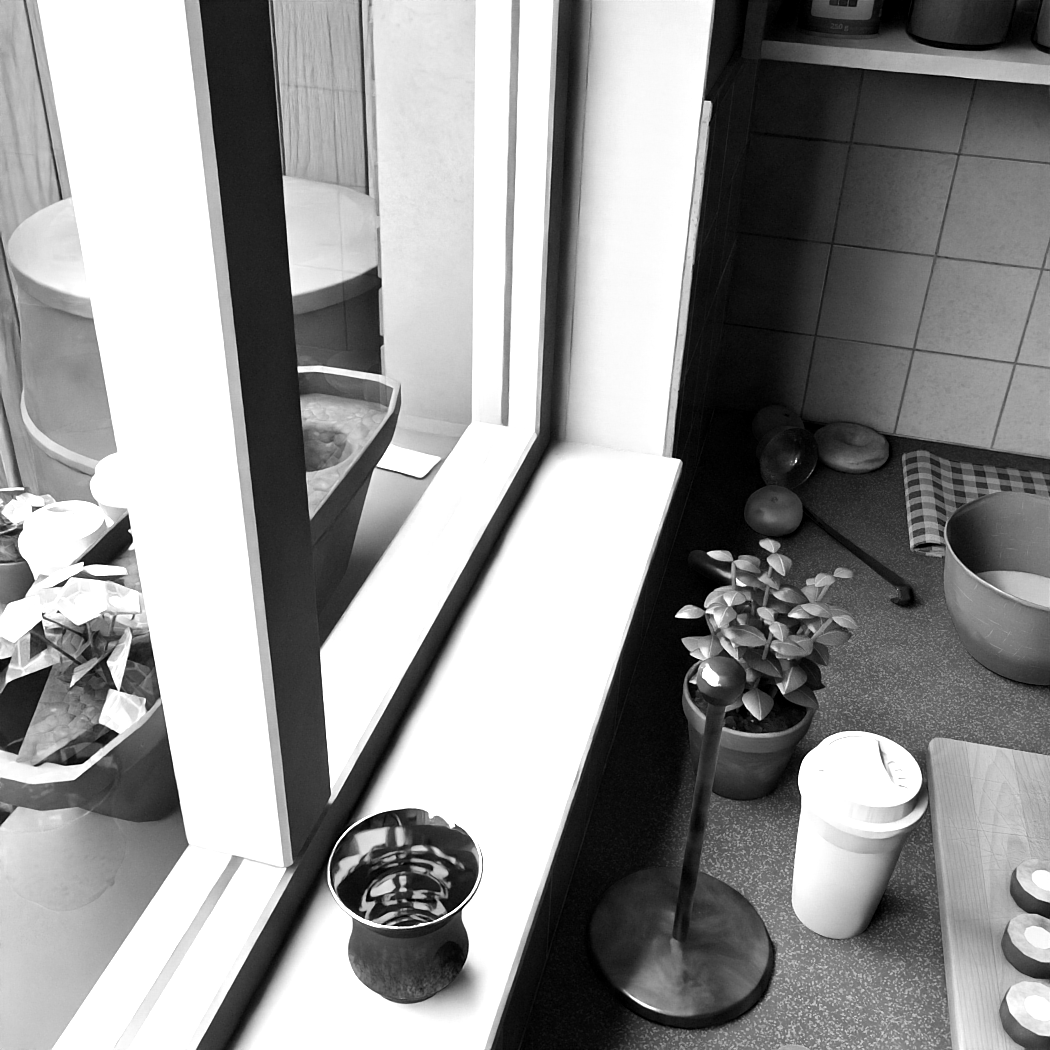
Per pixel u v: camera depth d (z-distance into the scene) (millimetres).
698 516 1471
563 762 843
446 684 909
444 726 870
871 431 1594
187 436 552
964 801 1051
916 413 1639
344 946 708
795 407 1682
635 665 1306
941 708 1187
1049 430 1601
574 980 911
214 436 548
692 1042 870
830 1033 880
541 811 803
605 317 1153
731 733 1010
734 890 973
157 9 448
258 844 700
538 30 976
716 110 1059
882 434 1665
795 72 1451
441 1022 668
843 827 867
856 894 912
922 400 1627
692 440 1436
